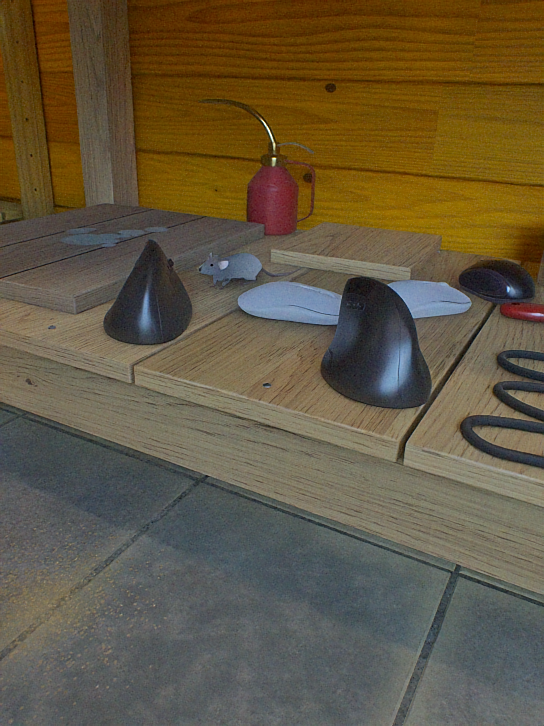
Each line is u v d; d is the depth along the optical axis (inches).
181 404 19.27
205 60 39.15
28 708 17.86
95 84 39.39
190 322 22.80
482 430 16.14
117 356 19.78
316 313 22.60
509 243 34.29
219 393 17.88
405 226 36.75
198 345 20.82
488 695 18.71
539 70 30.74
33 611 21.06
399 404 16.93
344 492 17.41
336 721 17.78
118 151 41.44
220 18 37.70
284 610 21.48
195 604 21.61
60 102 45.92
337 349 18.80
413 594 22.34
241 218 41.97
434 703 18.40
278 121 38.25
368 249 31.05
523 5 30.11
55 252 28.38
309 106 36.98
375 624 21.04
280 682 18.89
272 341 21.34
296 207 36.74
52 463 29.29
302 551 24.23
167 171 43.51
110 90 39.58
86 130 41.04
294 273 29.21
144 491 27.52
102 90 39.29
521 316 23.75
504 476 14.51
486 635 20.78
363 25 33.93
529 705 18.44
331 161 37.53
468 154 33.68
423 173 35.20
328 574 23.13
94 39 38.24
